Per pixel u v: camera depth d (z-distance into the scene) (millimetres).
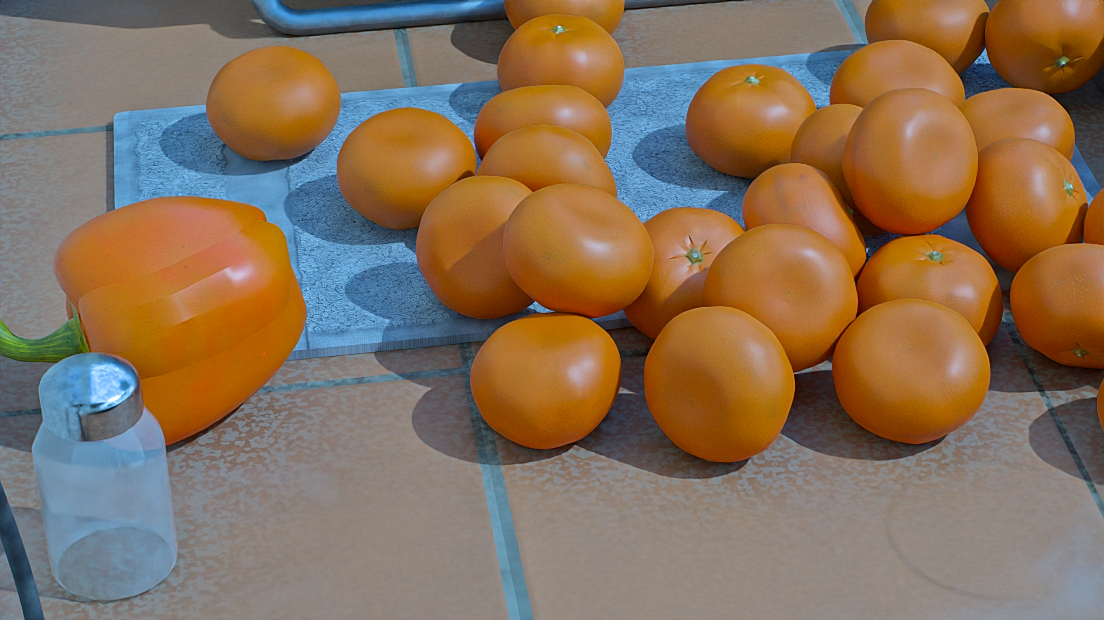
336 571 852
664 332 885
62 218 1035
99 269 879
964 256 936
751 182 1040
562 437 890
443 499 882
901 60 1044
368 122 1010
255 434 914
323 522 873
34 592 785
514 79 1066
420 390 935
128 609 838
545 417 882
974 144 950
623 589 842
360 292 980
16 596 844
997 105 1015
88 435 808
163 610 837
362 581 847
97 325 874
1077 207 962
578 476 892
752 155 1022
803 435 909
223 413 904
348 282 986
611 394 893
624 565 852
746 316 881
